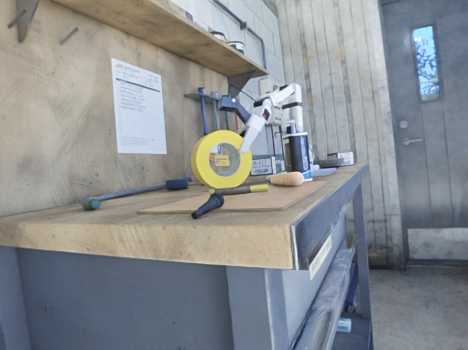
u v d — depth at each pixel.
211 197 0.348
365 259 1.327
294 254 0.245
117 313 0.424
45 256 0.500
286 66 2.556
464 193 2.193
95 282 0.442
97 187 0.773
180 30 0.932
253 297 0.274
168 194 0.711
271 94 0.757
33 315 0.535
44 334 0.523
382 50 2.205
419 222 2.347
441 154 2.247
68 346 0.490
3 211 0.569
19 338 0.533
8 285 0.527
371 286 2.045
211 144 0.664
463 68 2.141
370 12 2.222
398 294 1.878
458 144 2.191
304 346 0.345
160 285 0.381
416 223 2.357
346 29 2.313
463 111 2.161
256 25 2.065
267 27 2.290
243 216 0.304
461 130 2.175
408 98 2.325
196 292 0.356
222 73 1.429
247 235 0.263
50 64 0.680
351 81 2.326
